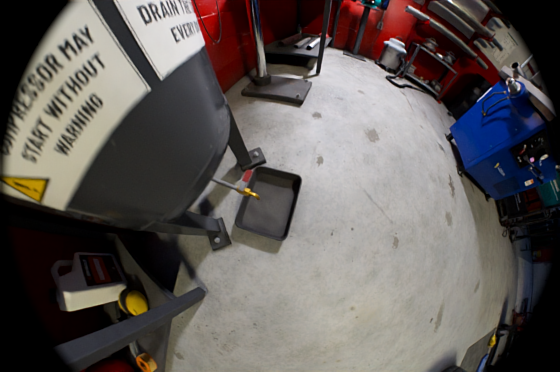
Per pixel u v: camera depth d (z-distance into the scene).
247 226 0.508
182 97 0.131
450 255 0.385
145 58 0.056
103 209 0.085
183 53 0.096
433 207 0.508
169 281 0.407
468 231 0.411
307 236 0.498
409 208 0.518
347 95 0.821
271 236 0.465
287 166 0.603
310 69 0.982
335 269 0.447
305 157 0.619
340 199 0.546
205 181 0.260
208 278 0.432
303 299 0.407
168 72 0.091
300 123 0.698
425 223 0.481
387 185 0.565
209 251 0.474
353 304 0.383
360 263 0.448
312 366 0.260
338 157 0.619
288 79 0.818
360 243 0.478
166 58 0.078
